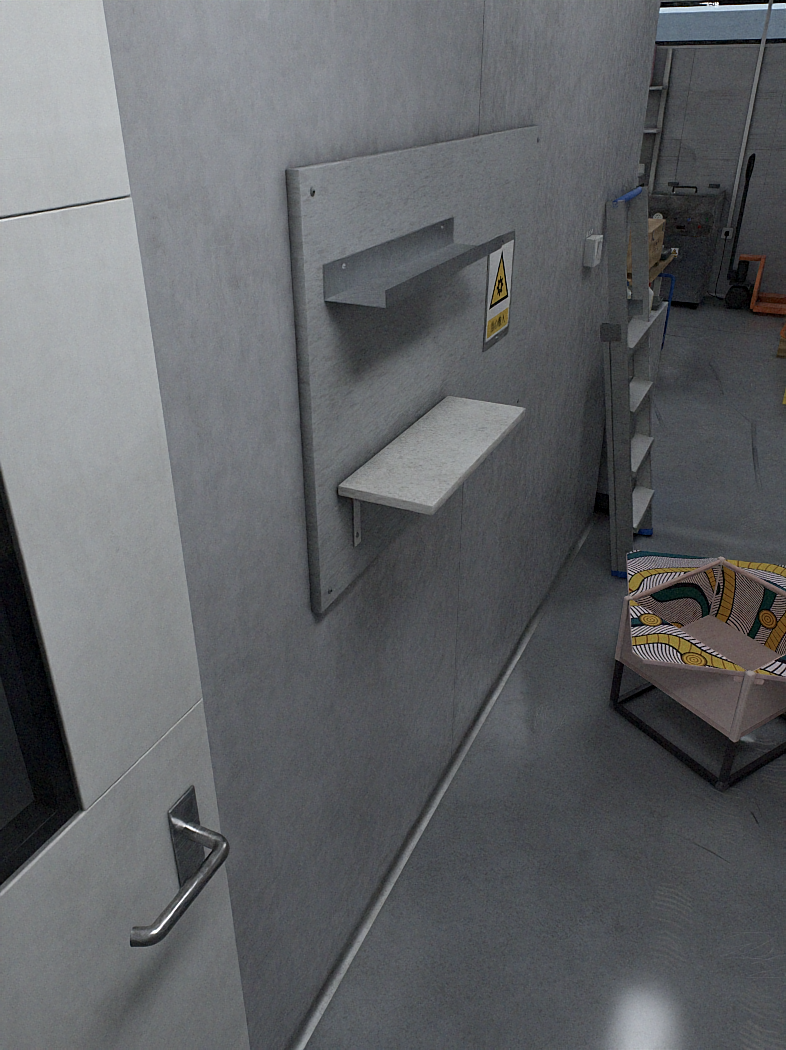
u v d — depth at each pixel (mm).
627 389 3056
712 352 6123
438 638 2125
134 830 896
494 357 1999
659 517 3866
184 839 983
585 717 2670
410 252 1449
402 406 1558
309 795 1591
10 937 758
